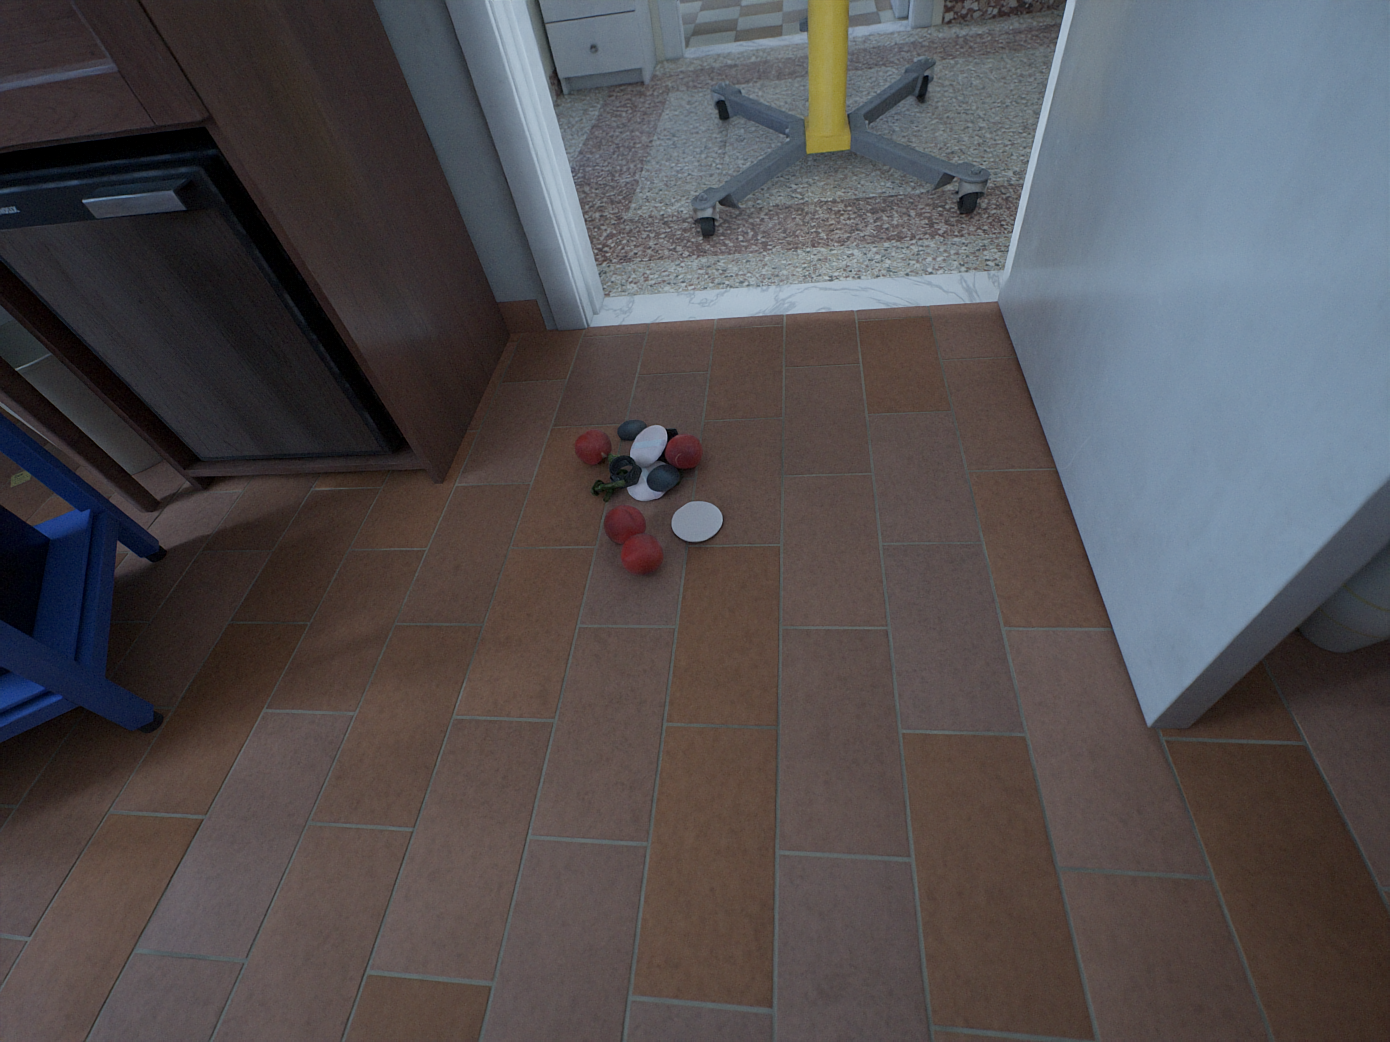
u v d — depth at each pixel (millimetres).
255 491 1301
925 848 745
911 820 766
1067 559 962
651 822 803
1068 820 744
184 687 1020
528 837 811
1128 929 674
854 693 874
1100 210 888
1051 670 858
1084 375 949
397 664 996
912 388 1242
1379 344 464
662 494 1138
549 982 709
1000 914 696
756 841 773
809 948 698
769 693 889
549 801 834
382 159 1074
